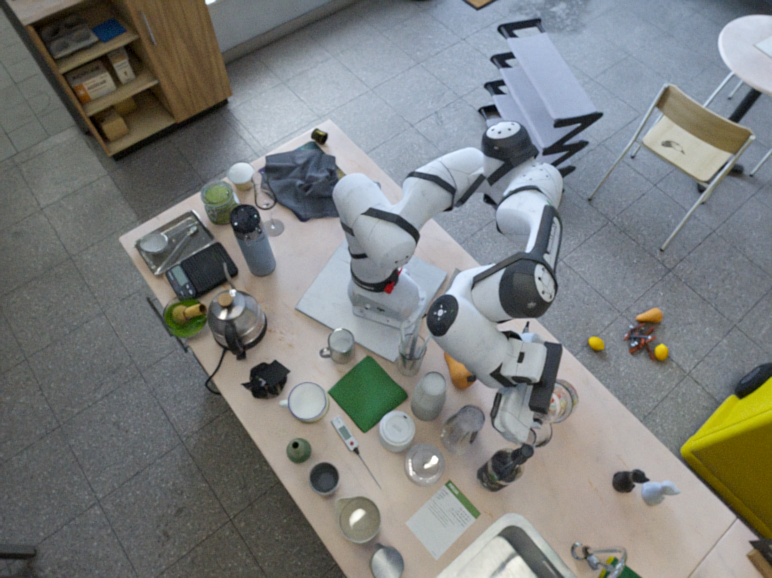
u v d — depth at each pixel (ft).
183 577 6.570
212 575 6.585
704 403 7.683
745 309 8.421
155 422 7.490
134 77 8.921
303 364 4.528
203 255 4.928
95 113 9.418
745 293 8.560
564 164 8.883
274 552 6.719
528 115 8.564
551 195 3.294
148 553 6.693
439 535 3.902
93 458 7.243
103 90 8.686
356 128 10.196
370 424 4.249
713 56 11.342
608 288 8.581
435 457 4.172
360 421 4.252
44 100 10.521
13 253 8.803
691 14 12.035
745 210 9.363
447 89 10.731
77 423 7.469
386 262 3.641
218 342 4.567
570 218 9.235
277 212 5.279
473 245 8.950
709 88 10.855
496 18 11.844
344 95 10.622
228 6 10.159
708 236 9.089
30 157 9.806
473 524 3.941
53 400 7.622
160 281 4.898
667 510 3.992
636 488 4.068
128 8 7.704
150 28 8.141
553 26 11.731
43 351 7.979
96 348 8.012
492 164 3.637
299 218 5.244
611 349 8.078
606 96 10.692
